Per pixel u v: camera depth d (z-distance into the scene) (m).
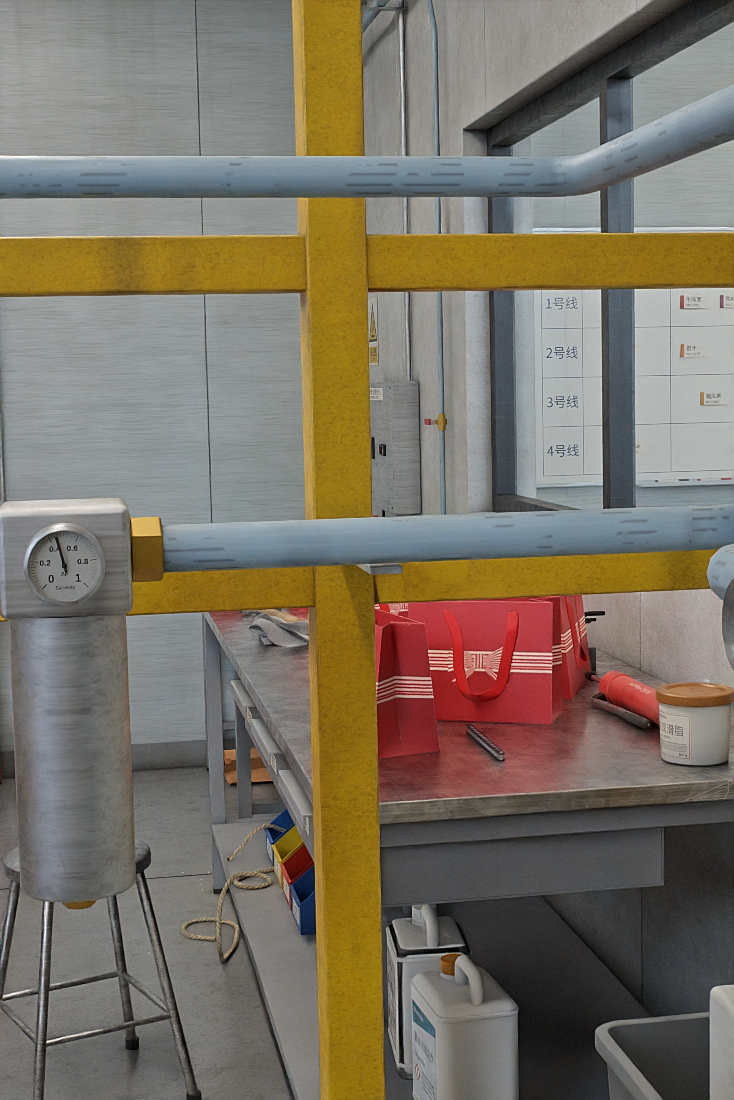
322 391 1.328
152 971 3.968
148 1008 3.731
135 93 5.838
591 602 3.477
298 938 3.590
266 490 6.056
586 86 3.593
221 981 3.891
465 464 4.558
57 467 5.914
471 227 4.477
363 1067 1.388
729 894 2.783
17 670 1.128
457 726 2.677
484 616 2.705
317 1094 2.797
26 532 1.095
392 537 1.169
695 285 1.381
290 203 5.972
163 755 6.078
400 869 2.275
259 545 1.152
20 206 5.805
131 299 5.904
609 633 3.366
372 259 1.330
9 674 5.953
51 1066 3.421
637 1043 2.062
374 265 1.330
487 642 2.702
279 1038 3.044
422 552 1.175
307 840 2.530
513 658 2.689
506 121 4.255
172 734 6.080
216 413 5.997
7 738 5.974
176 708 6.073
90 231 5.856
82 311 5.878
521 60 3.842
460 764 2.410
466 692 2.704
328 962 1.374
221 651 6.083
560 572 1.383
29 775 1.128
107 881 1.137
